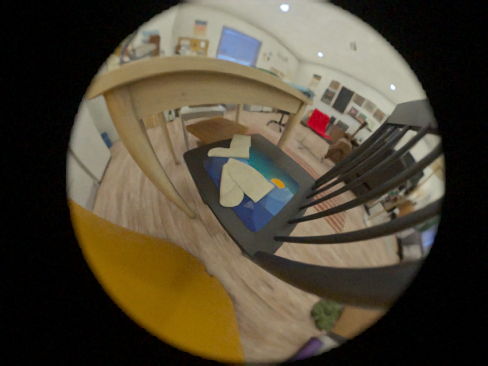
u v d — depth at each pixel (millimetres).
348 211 944
